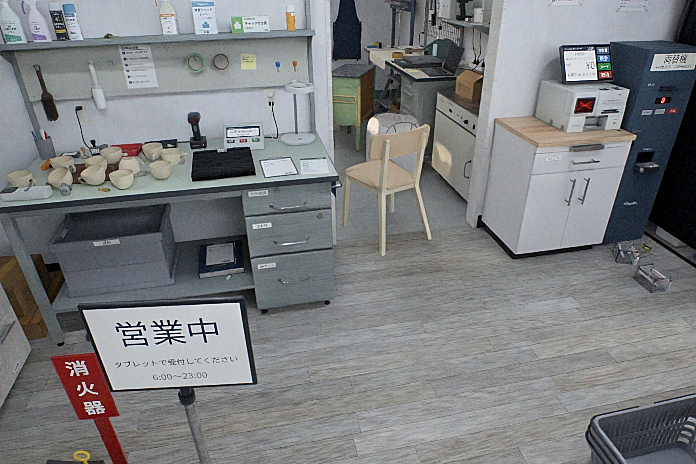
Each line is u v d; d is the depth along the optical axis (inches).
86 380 48.57
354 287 110.76
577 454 71.85
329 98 108.01
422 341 94.53
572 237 118.39
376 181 120.81
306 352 92.12
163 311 36.35
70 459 71.87
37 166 92.98
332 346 93.52
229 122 106.17
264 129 108.65
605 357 89.82
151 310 36.22
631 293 107.37
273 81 102.53
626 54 107.14
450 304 104.77
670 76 104.91
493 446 73.39
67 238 96.87
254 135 100.22
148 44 93.74
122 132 102.32
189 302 36.11
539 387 83.65
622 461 57.36
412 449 73.16
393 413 79.21
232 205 116.32
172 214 114.17
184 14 93.66
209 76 99.25
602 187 112.46
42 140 94.08
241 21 92.73
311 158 93.76
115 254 93.38
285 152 98.05
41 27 85.09
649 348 91.71
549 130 109.70
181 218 115.18
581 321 99.12
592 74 108.56
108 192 81.39
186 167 91.28
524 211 111.07
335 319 100.73
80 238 104.02
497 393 82.63
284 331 97.54
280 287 98.07
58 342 93.33
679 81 106.06
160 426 77.24
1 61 90.78
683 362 88.25
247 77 100.97
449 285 111.03
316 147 100.57
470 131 134.15
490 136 121.88
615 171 110.90
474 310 102.83
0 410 80.01
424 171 173.22
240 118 106.25
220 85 100.62
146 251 94.60
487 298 106.50
